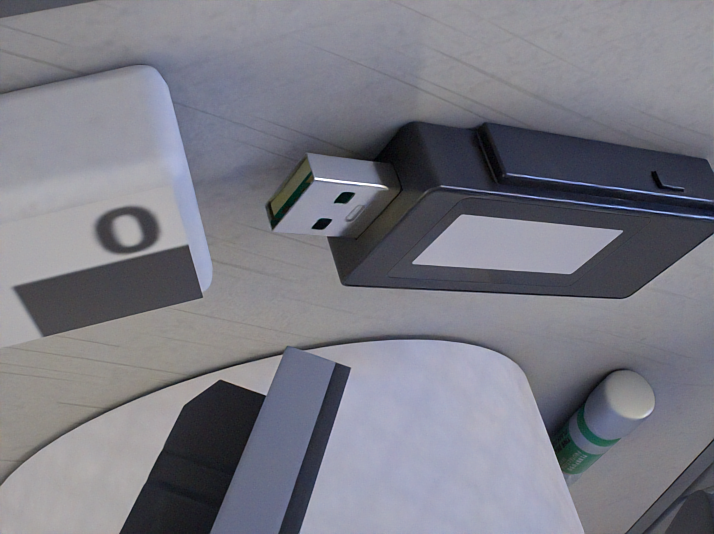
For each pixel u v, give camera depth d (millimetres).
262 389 190
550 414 273
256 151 140
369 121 141
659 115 160
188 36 118
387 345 201
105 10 111
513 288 171
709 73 154
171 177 112
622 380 254
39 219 111
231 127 134
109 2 110
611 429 255
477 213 147
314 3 119
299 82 130
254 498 88
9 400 182
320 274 174
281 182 148
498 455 201
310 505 181
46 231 113
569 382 256
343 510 181
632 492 379
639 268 178
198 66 122
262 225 156
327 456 185
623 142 164
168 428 189
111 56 117
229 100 129
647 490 383
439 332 208
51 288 123
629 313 227
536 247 161
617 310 224
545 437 225
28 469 202
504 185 145
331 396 100
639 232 166
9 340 131
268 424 95
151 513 89
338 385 102
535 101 148
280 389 99
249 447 92
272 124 136
